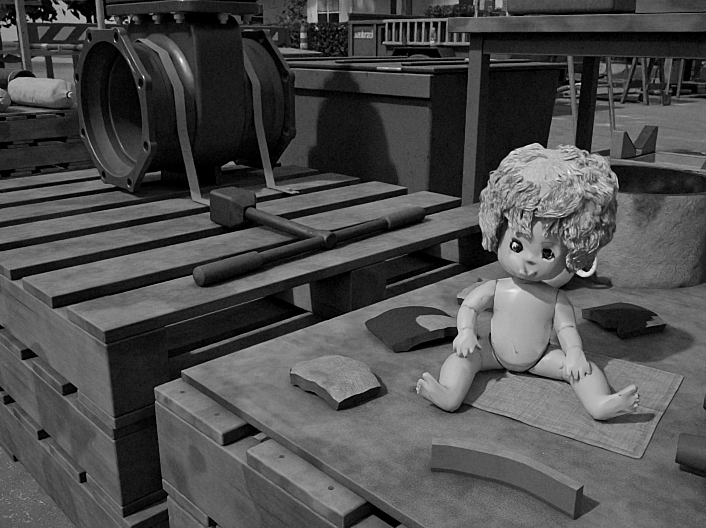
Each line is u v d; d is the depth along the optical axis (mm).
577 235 697
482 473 613
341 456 653
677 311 1007
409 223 1415
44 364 1136
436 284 1115
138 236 1330
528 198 710
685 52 1382
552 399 755
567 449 665
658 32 1379
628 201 1067
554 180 699
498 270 1184
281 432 692
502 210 725
